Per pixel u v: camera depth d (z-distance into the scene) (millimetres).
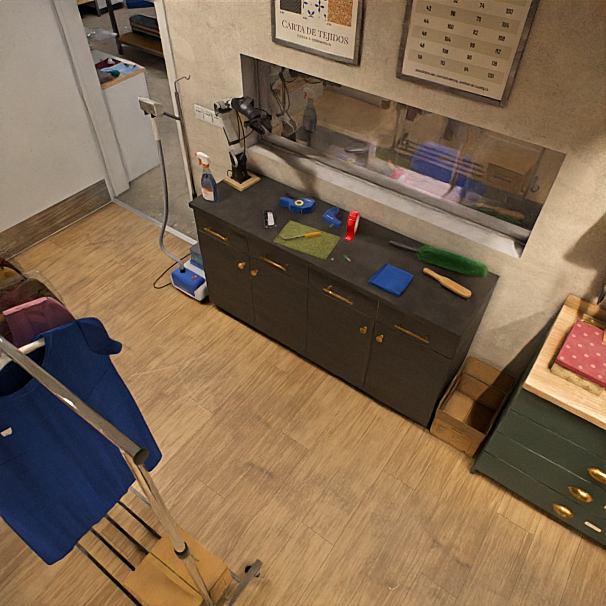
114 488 1803
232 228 2643
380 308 2351
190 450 2721
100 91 3749
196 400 2935
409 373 2521
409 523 2465
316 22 2137
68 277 3630
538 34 1686
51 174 3696
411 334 2264
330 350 2832
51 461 1464
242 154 2773
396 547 2389
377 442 2758
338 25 2086
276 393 2969
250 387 2997
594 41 1606
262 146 2904
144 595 1934
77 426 1471
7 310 1314
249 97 2470
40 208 3755
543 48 1702
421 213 2478
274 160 2808
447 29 1841
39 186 3666
